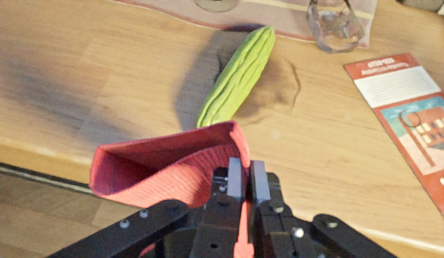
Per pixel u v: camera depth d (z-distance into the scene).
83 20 0.449
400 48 0.473
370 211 0.340
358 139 0.385
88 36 0.435
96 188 0.228
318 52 0.455
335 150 0.375
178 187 0.211
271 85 0.417
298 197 0.341
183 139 0.201
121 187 0.250
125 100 0.387
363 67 0.444
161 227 0.113
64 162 0.352
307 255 0.100
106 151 0.242
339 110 0.405
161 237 0.115
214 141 0.190
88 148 0.351
